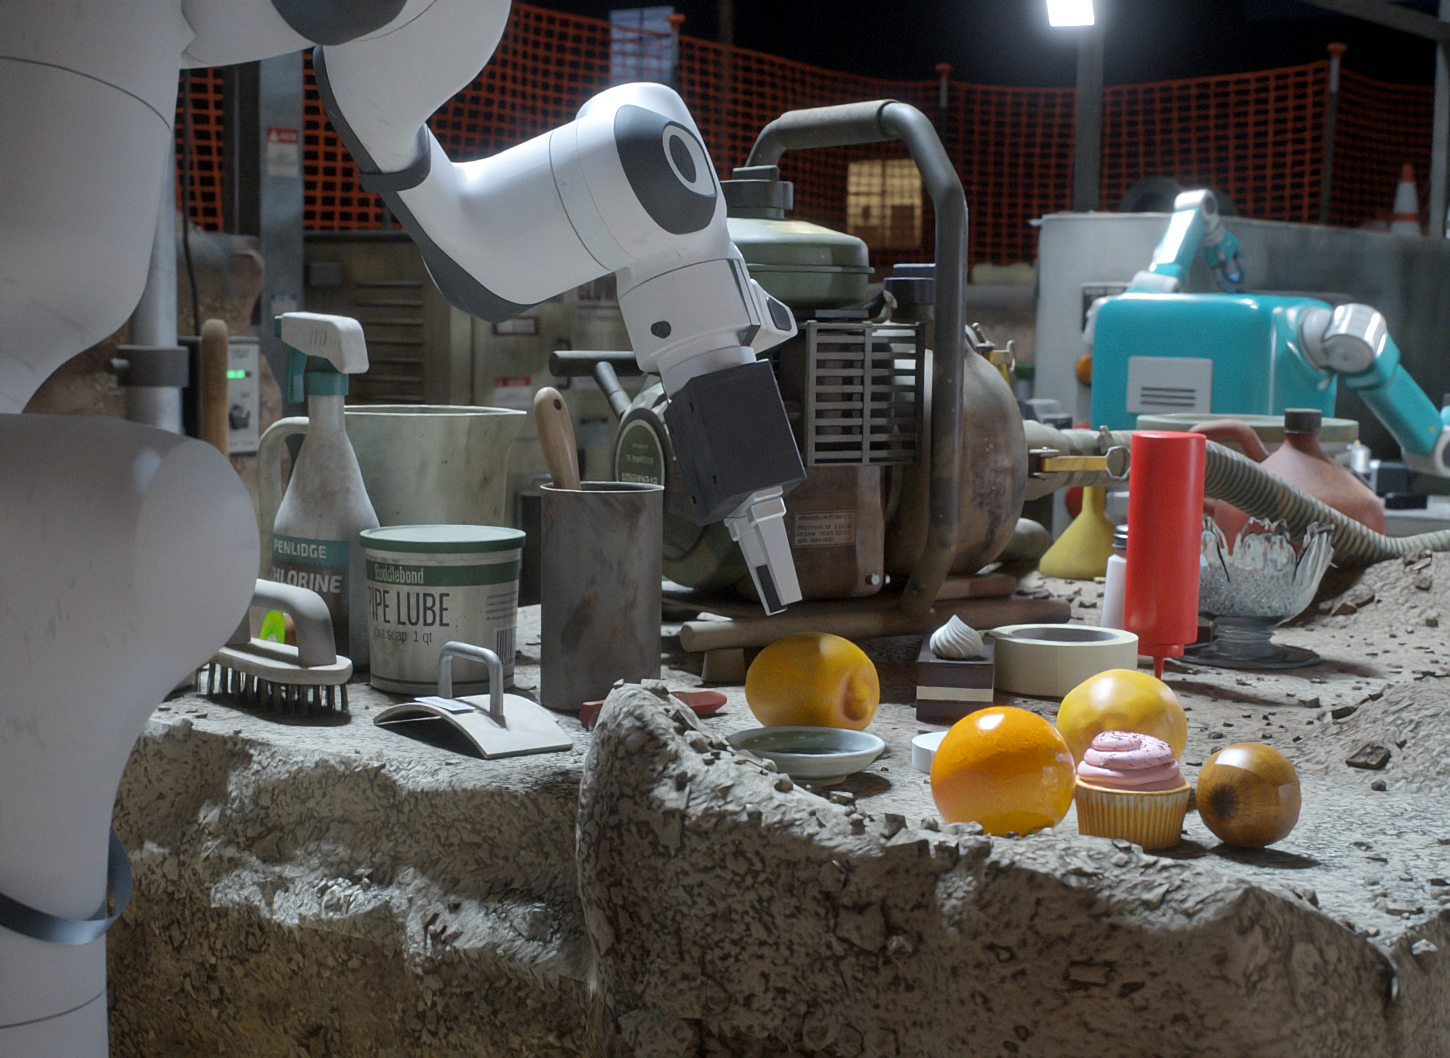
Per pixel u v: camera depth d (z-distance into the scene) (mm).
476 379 6118
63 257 944
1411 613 2063
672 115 1497
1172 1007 995
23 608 891
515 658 1816
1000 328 9972
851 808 1079
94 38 960
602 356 1885
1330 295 5558
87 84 955
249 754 1475
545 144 1420
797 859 1077
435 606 1623
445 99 1276
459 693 1636
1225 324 4130
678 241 1464
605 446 6582
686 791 1115
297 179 6122
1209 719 1594
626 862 1134
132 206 971
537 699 1633
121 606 888
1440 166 7102
